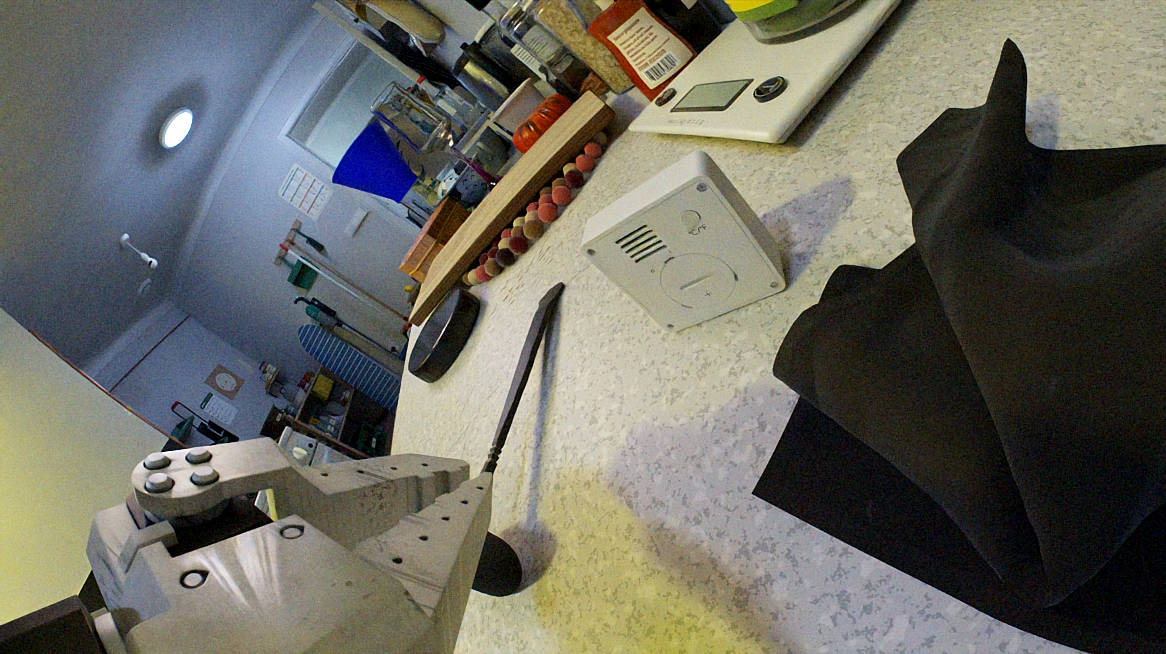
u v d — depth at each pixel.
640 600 0.095
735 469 0.099
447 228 0.540
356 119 3.989
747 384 0.111
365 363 3.207
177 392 2.026
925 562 0.052
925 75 0.106
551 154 0.322
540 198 0.321
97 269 1.237
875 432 0.065
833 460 0.079
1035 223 0.051
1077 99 0.052
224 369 2.585
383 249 2.985
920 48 0.113
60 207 0.771
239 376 2.690
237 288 2.659
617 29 0.245
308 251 2.776
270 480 0.062
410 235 2.994
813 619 0.063
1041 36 0.064
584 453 0.146
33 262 0.702
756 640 0.068
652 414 0.132
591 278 0.216
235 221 2.440
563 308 0.221
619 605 0.098
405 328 2.977
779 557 0.077
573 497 0.137
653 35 0.247
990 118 0.051
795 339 0.086
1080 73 0.051
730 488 0.097
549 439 0.166
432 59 2.014
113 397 0.897
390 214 2.876
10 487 0.358
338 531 0.077
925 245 0.070
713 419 0.113
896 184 0.101
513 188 0.357
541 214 0.307
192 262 2.405
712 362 0.125
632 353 0.157
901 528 0.060
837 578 0.065
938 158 0.083
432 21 0.989
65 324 1.061
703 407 0.118
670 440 0.121
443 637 0.056
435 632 0.051
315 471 0.083
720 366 0.122
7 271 0.560
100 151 0.888
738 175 0.167
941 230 0.061
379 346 3.249
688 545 0.096
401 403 0.374
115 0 0.515
